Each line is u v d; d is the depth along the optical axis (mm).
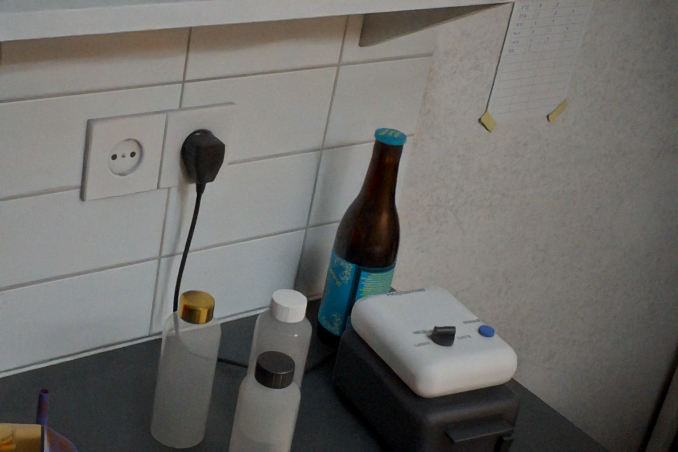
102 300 1217
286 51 1207
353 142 1325
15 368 1203
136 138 1134
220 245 1279
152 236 1216
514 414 1143
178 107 1159
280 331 1326
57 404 1150
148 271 1235
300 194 1314
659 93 1651
